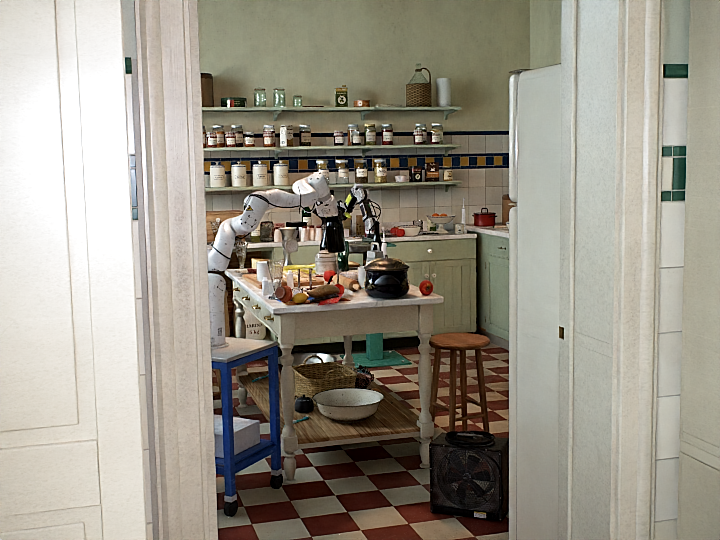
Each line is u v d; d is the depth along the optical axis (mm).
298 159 7161
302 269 5138
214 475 2135
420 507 3871
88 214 1191
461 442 3691
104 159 1189
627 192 2037
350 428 4330
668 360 2126
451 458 3743
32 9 1149
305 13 7058
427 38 7351
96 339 1212
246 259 7108
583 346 2217
